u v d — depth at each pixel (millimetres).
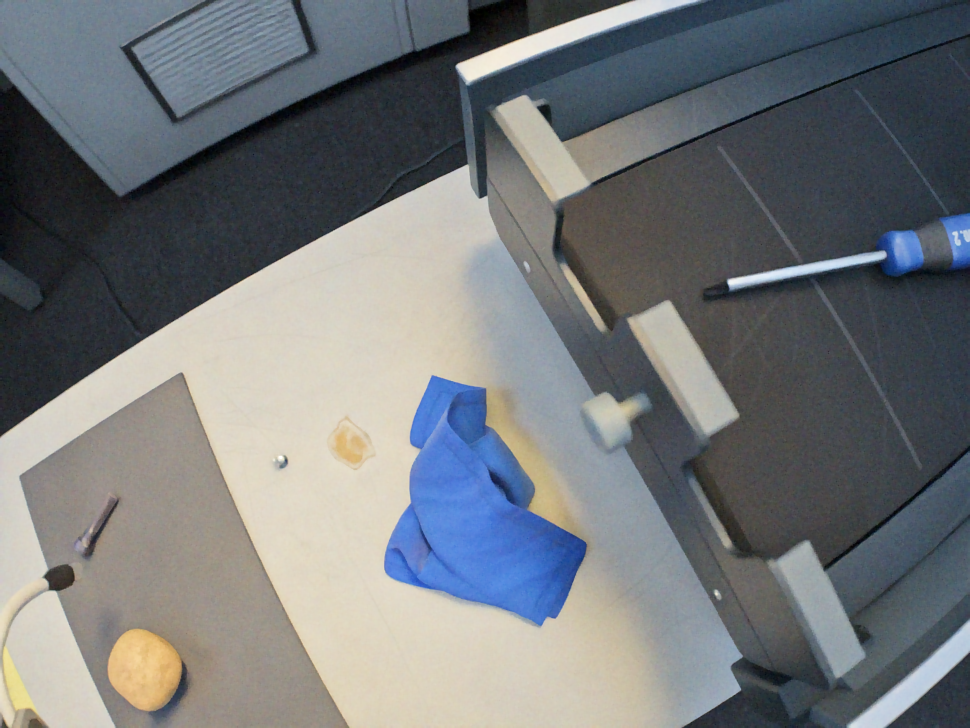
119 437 402
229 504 392
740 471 282
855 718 213
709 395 229
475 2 1136
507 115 257
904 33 351
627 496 397
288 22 916
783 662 243
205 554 384
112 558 382
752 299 301
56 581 287
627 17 287
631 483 398
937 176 321
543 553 380
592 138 324
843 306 301
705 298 301
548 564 381
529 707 366
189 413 406
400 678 370
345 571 386
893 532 275
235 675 365
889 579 269
